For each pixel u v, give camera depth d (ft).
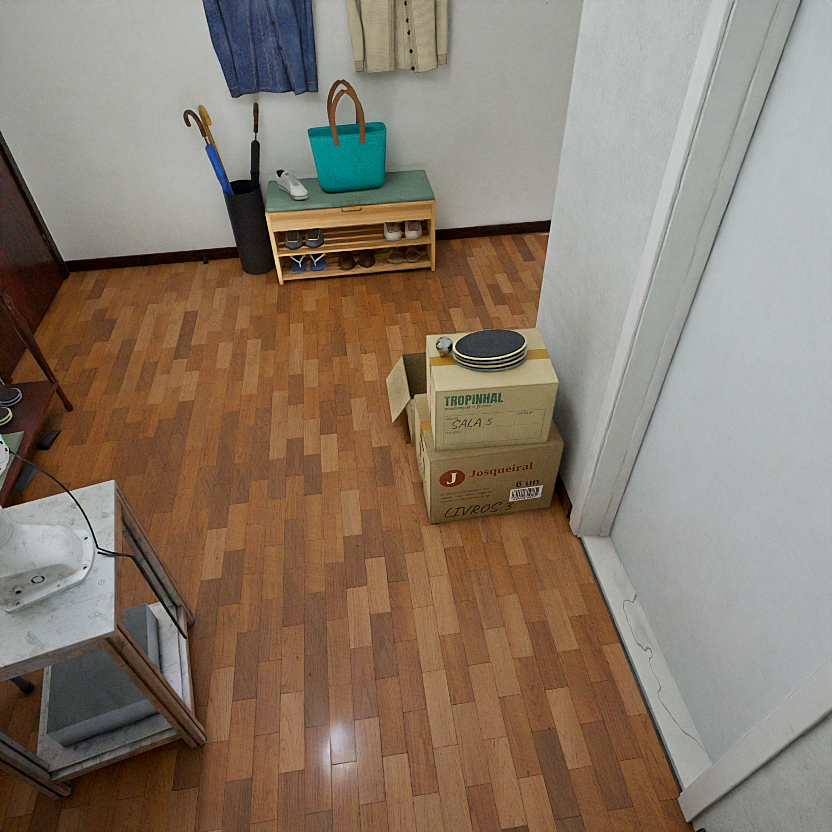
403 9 9.259
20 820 5.034
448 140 10.871
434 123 10.631
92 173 10.395
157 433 8.325
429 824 4.963
